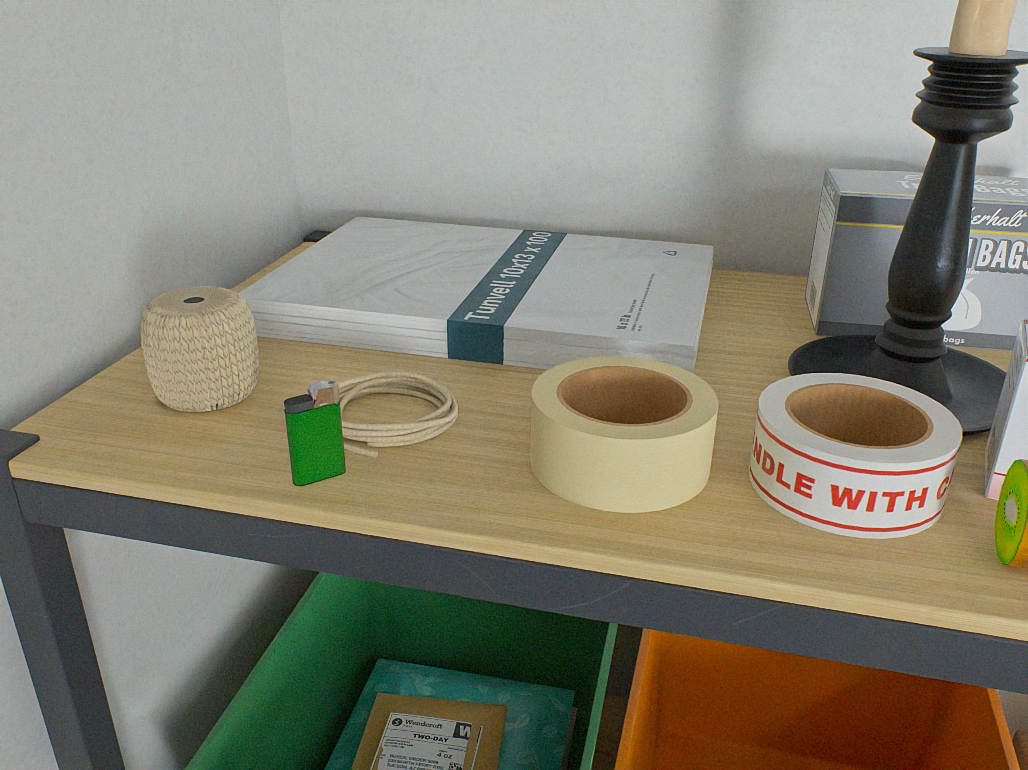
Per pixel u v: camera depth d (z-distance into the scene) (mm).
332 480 539
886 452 480
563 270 796
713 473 550
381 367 685
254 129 899
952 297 603
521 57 879
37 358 647
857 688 1036
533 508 514
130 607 790
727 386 660
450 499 522
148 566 809
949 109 551
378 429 570
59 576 613
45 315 650
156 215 762
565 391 557
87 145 671
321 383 522
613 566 476
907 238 601
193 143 801
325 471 537
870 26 794
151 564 813
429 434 584
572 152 907
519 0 857
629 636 1156
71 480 548
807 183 864
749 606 465
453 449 574
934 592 450
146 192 745
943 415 519
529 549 485
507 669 1154
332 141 965
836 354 704
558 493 526
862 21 794
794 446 492
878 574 463
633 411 586
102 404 625
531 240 874
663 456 498
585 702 1146
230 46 840
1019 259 691
